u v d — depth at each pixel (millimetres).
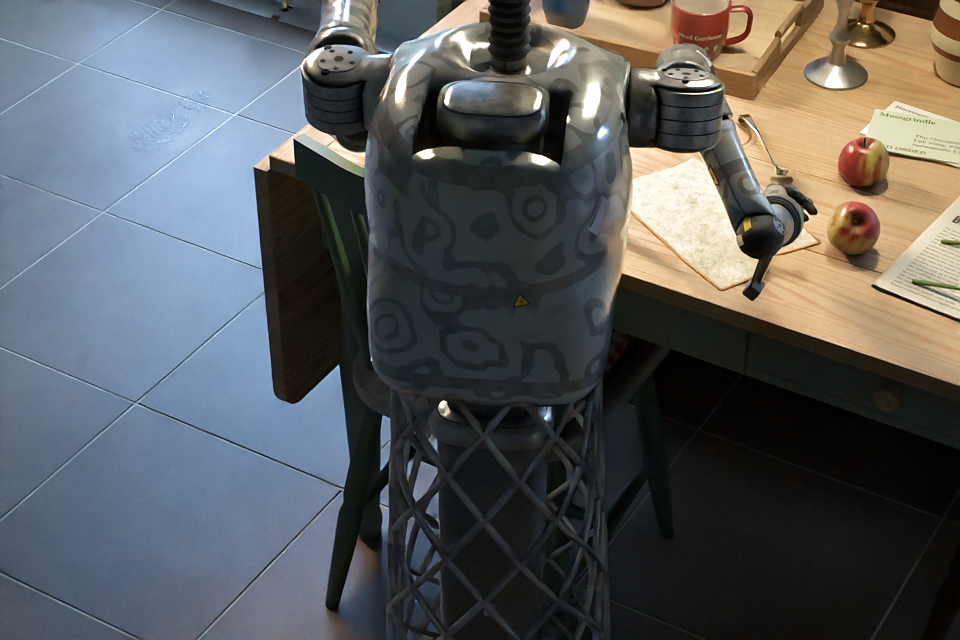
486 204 1822
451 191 1826
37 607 3013
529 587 2216
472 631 2263
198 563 3090
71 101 4258
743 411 3391
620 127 1910
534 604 2239
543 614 2177
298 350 2934
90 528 3157
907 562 3087
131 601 3023
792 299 2398
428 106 1932
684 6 2874
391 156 1869
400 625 2254
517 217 1827
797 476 3253
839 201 2575
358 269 2795
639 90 1997
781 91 2808
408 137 1860
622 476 3255
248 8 4598
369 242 1979
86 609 3009
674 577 3062
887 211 2555
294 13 4573
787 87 2817
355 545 2947
